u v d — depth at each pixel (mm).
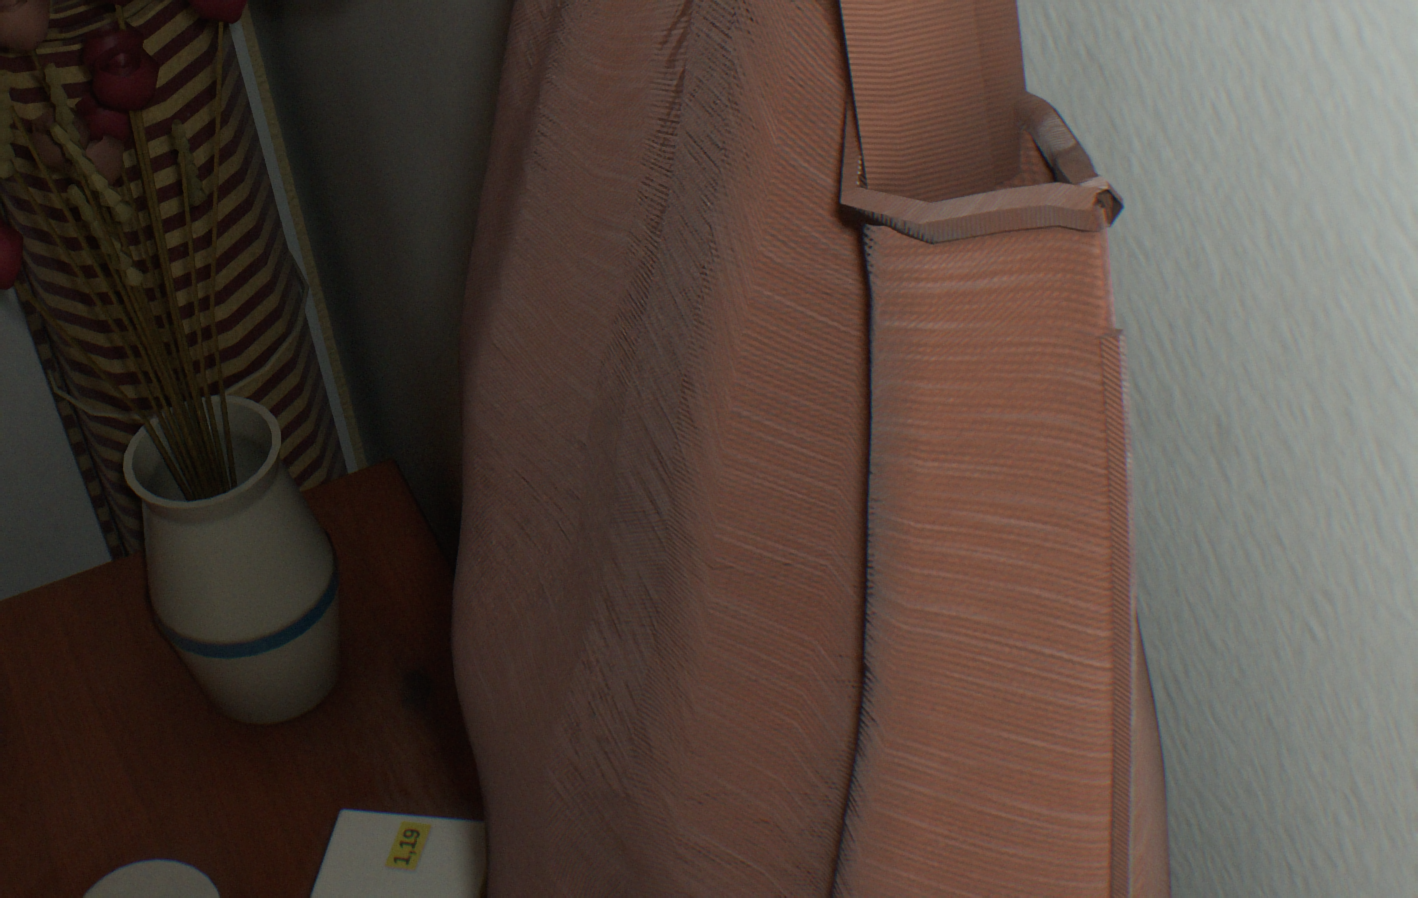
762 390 363
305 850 1012
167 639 1142
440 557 1148
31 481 1431
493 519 517
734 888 403
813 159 344
